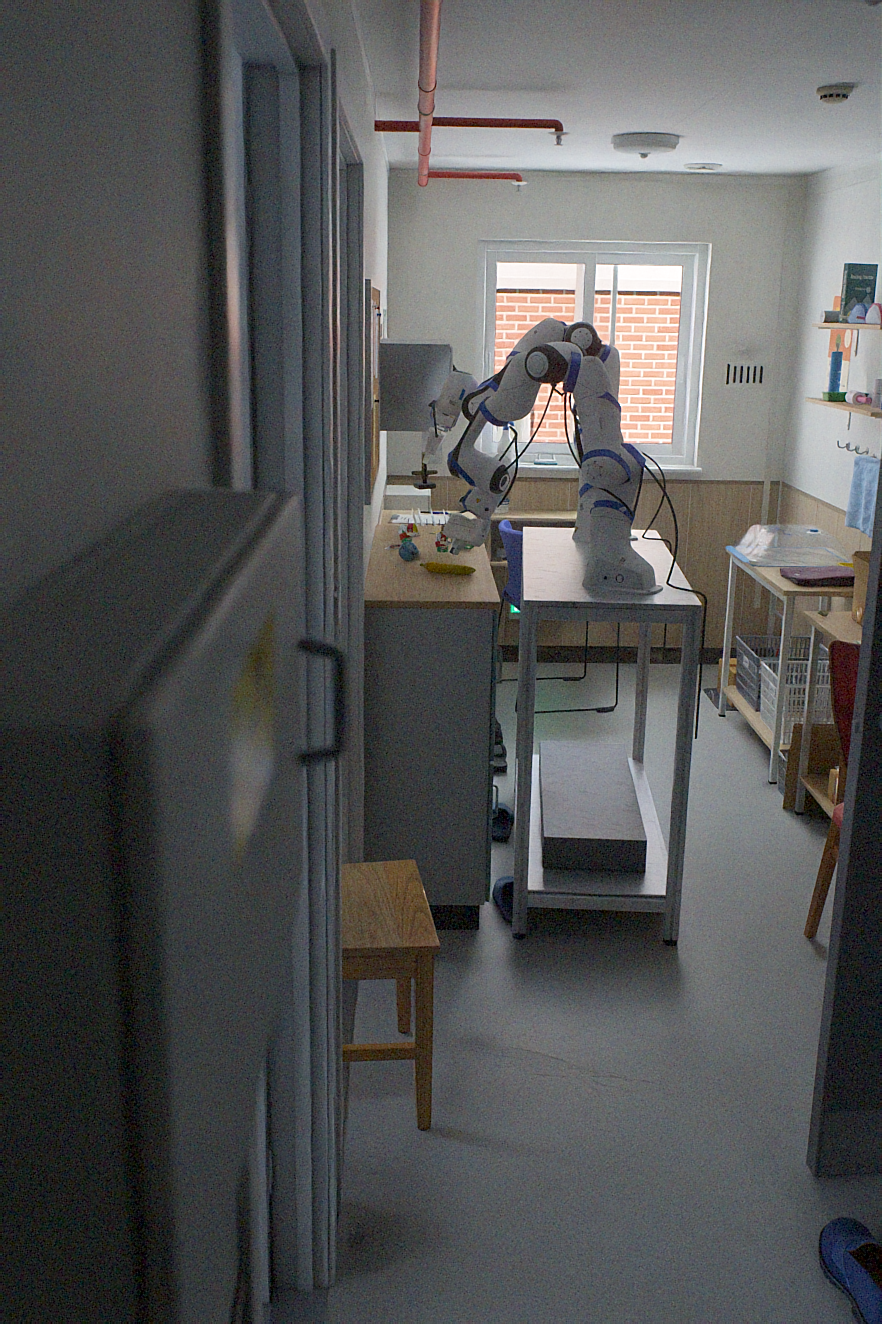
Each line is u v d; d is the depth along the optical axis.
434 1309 2.311
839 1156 2.663
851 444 5.367
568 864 3.781
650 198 6.014
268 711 0.596
